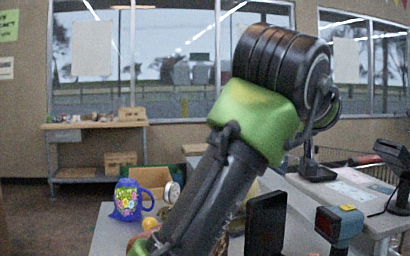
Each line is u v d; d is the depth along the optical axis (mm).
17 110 3840
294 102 253
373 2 4716
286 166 4283
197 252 247
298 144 254
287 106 250
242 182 256
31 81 3837
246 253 732
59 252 2336
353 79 4902
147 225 923
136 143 4232
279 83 255
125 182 1015
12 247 2285
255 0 4357
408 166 557
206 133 4404
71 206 3347
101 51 4085
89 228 2840
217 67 4372
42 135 3957
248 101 252
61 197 3602
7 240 2046
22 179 3957
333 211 584
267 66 260
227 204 252
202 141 4407
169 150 4332
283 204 764
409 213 578
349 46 4816
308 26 4515
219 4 4265
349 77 4881
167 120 4327
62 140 3420
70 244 2493
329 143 4828
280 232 772
